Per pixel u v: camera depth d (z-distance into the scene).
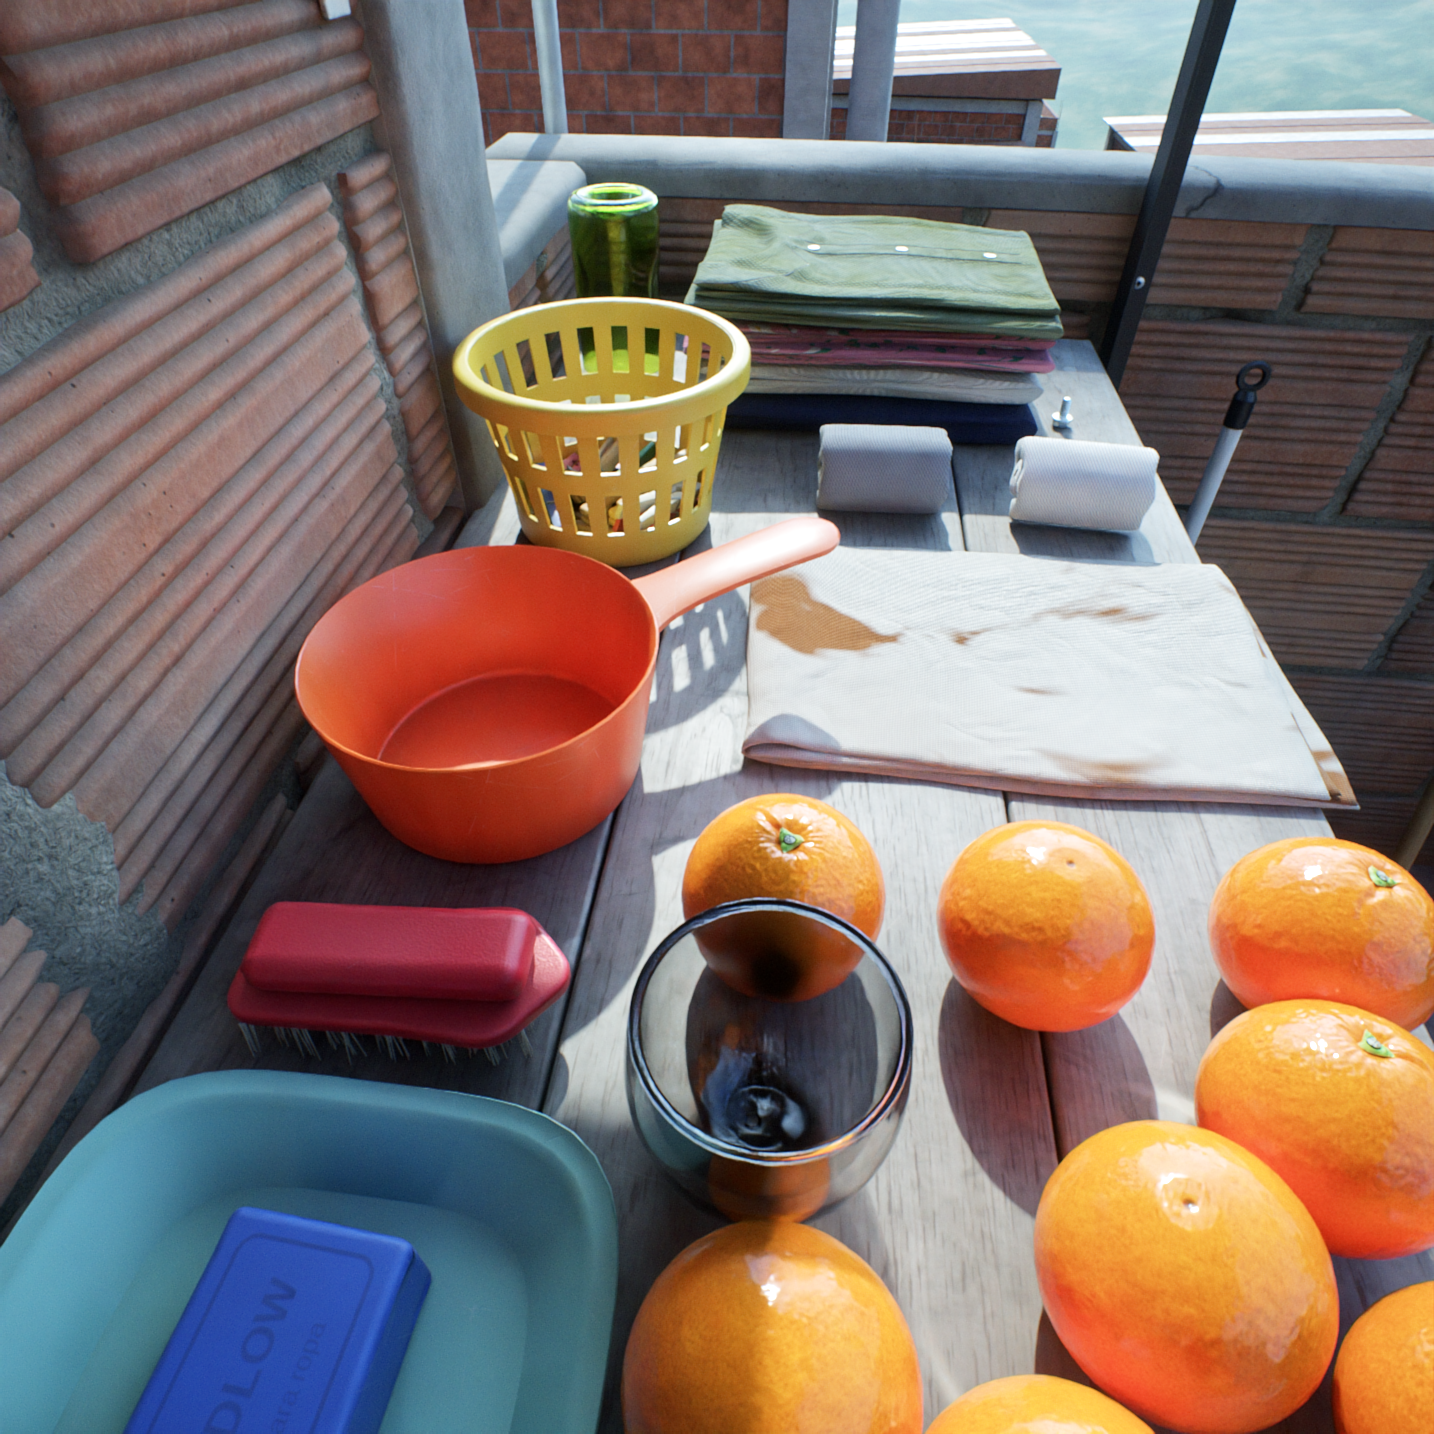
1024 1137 0.322
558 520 0.574
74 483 0.297
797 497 0.650
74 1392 0.262
